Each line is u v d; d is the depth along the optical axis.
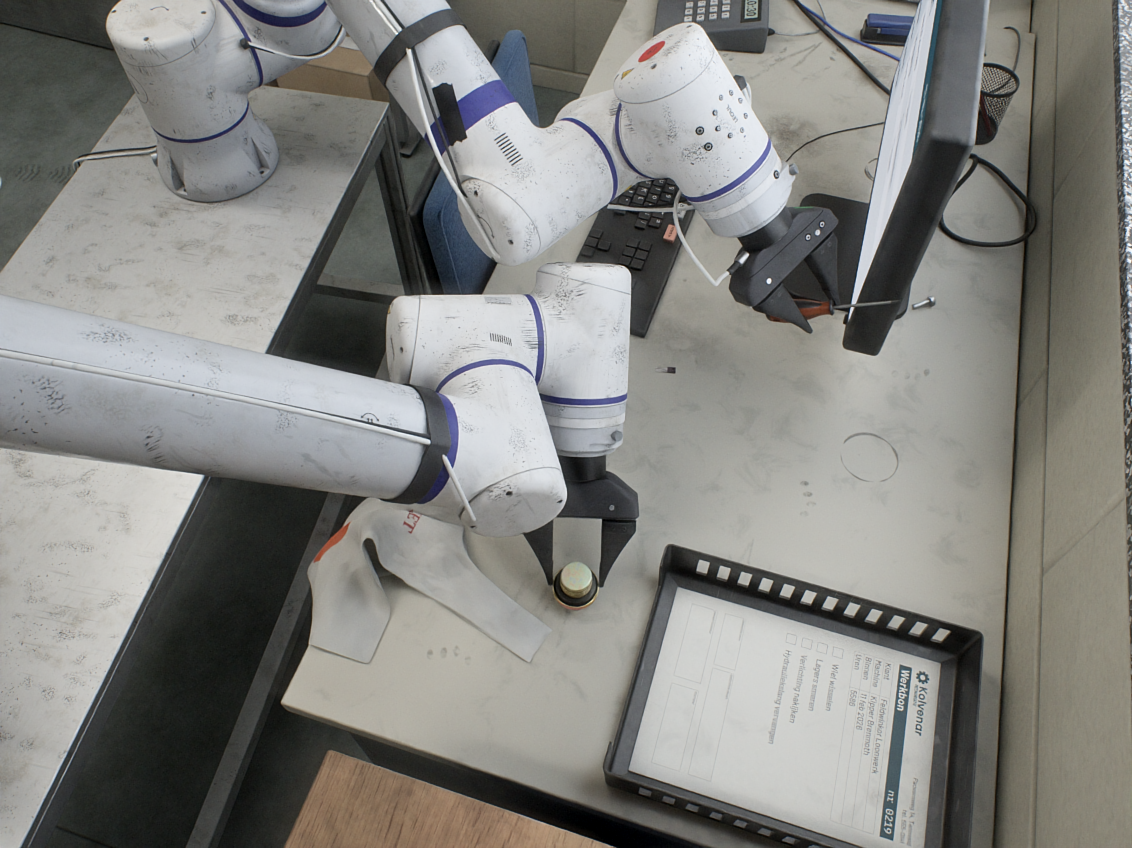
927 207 0.899
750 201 0.888
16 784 1.003
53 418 0.569
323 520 1.759
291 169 1.564
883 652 0.997
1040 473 1.050
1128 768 0.693
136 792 1.610
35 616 1.112
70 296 1.401
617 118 0.912
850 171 1.441
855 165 1.449
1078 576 0.873
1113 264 0.992
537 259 1.332
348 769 0.780
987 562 1.065
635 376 1.213
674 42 0.825
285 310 1.388
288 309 1.395
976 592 1.044
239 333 1.362
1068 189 1.225
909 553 1.071
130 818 1.587
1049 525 0.980
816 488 1.119
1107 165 1.095
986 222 1.379
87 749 1.065
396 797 0.767
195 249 1.458
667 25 1.619
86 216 1.498
